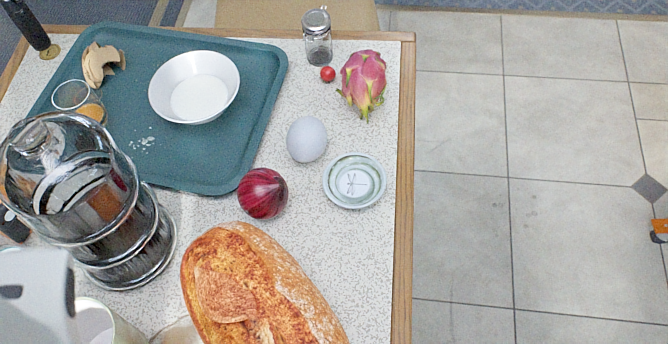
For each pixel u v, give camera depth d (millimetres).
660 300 1459
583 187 1649
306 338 640
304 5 1449
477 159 1726
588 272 1512
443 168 1717
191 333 751
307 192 854
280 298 664
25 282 325
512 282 1512
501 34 1994
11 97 1000
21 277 326
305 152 837
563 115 1790
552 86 1855
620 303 1462
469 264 1548
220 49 1013
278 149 900
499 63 1924
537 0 2072
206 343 679
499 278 1521
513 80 1880
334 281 775
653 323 1430
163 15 2171
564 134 1752
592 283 1496
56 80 987
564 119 1782
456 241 1587
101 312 704
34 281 326
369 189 839
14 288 320
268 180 787
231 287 669
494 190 1665
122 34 1051
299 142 835
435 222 1623
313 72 981
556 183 1662
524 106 1820
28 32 1012
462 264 1549
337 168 858
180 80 955
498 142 1753
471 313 1476
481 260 1552
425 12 2079
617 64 1885
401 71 968
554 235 1576
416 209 1649
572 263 1529
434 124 1807
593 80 1856
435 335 1452
